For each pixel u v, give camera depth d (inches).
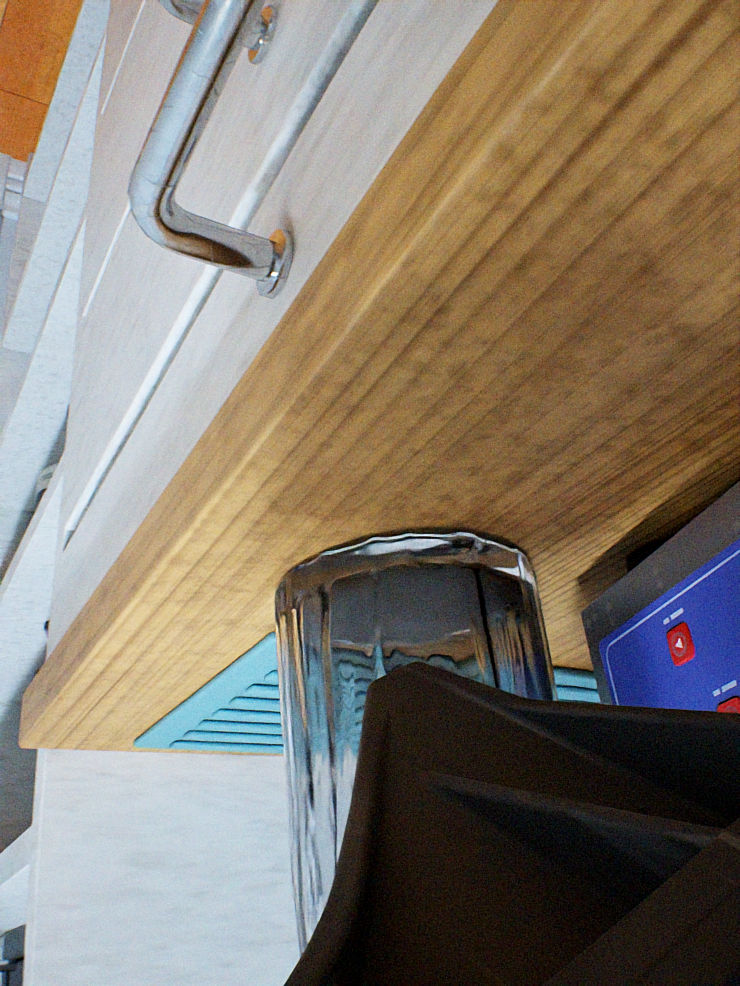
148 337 14.07
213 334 10.99
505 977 3.67
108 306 17.60
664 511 9.67
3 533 35.75
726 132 5.25
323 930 3.46
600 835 3.98
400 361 6.89
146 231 8.53
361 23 8.99
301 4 10.21
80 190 32.65
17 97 43.11
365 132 7.92
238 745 15.84
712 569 8.39
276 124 10.21
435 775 4.99
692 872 3.26
